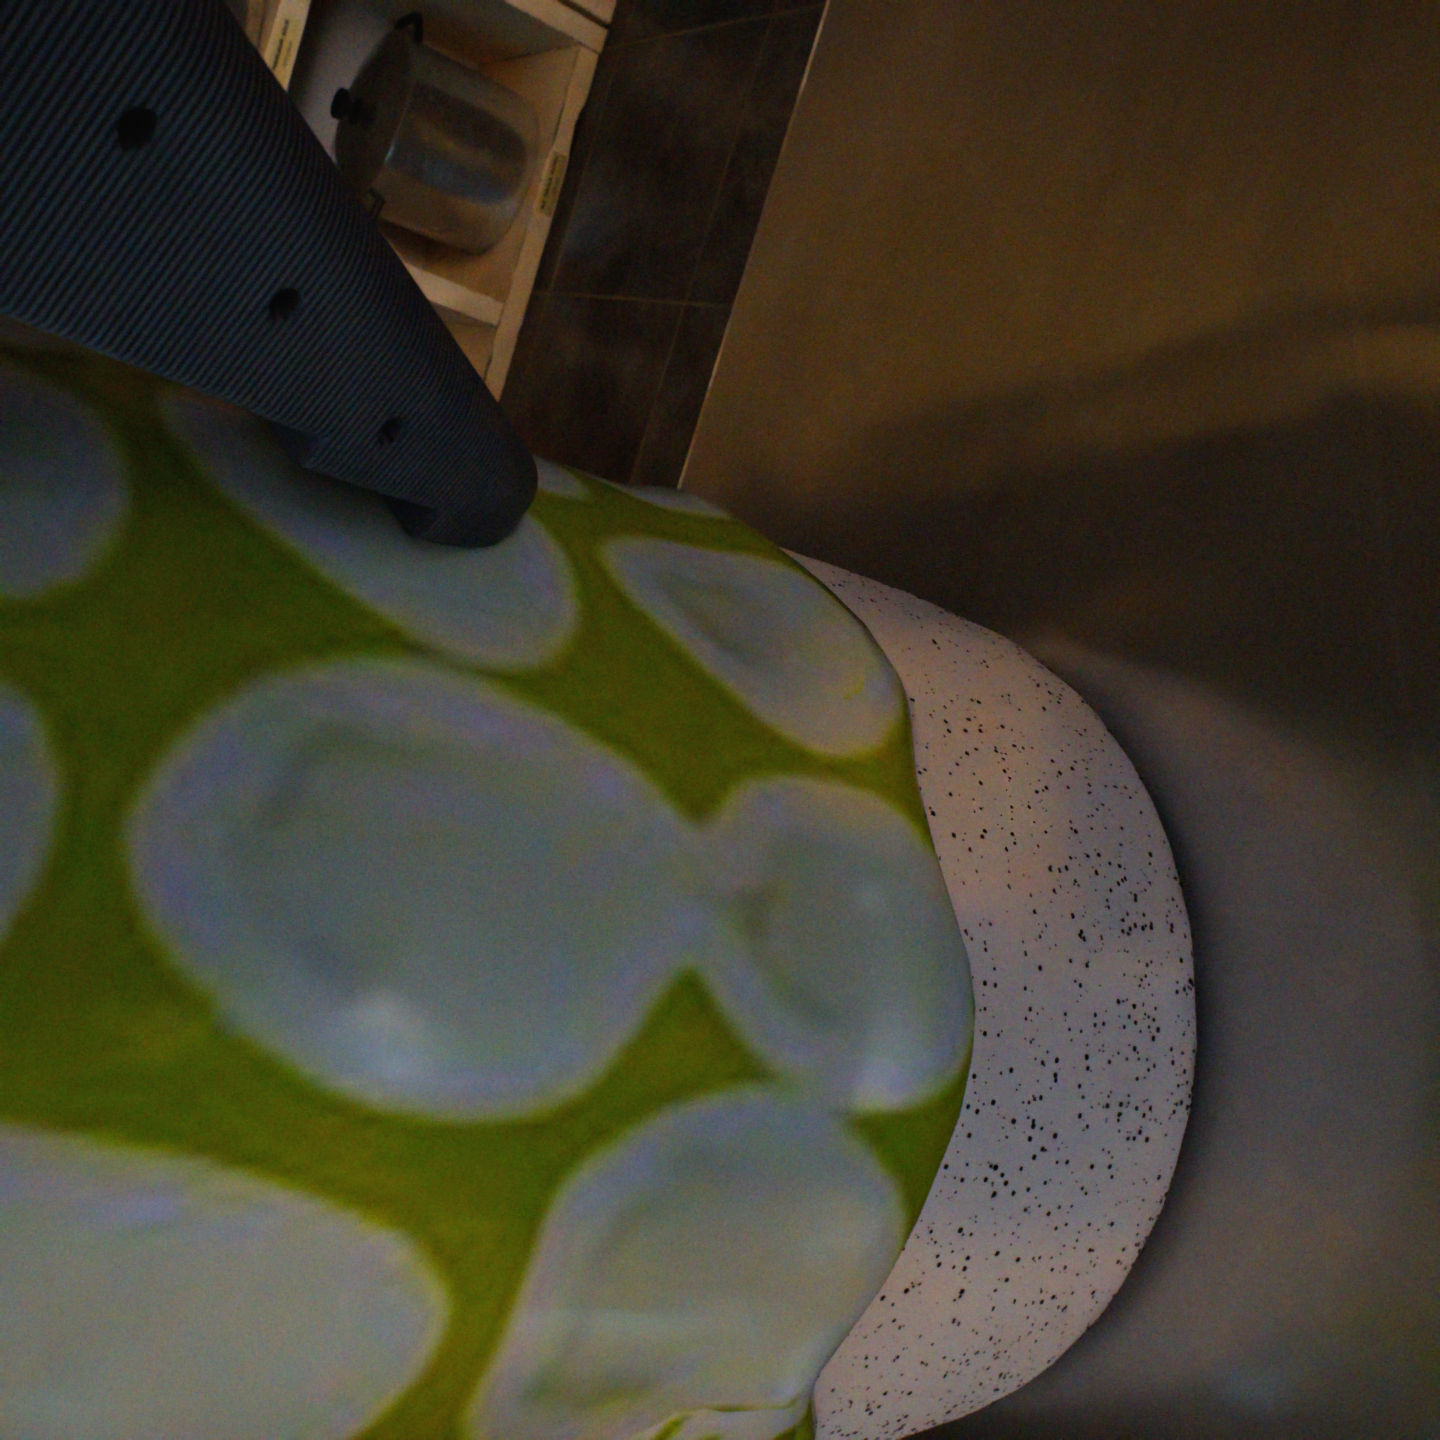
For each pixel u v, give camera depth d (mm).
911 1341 99
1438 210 115
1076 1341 123
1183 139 137
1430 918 106
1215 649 124
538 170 1938
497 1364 74
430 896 69
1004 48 158
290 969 64
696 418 1600
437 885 70
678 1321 82
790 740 91
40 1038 57
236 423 77
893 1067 88
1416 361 114
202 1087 61
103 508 66
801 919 86
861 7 180
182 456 72
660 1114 78
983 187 157
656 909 78
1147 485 133
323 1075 65
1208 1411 113
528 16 1863
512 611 80
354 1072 66
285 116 53
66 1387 60
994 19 160
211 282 55
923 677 108
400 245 2161
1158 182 138
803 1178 85
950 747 104
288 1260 65
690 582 95
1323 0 127
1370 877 110
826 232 177
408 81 1818
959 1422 131
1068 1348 123
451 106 1857
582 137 1930
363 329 61
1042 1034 100
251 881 64
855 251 172
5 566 62
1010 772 108
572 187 1927
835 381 171
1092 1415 120
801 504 172
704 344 1613
